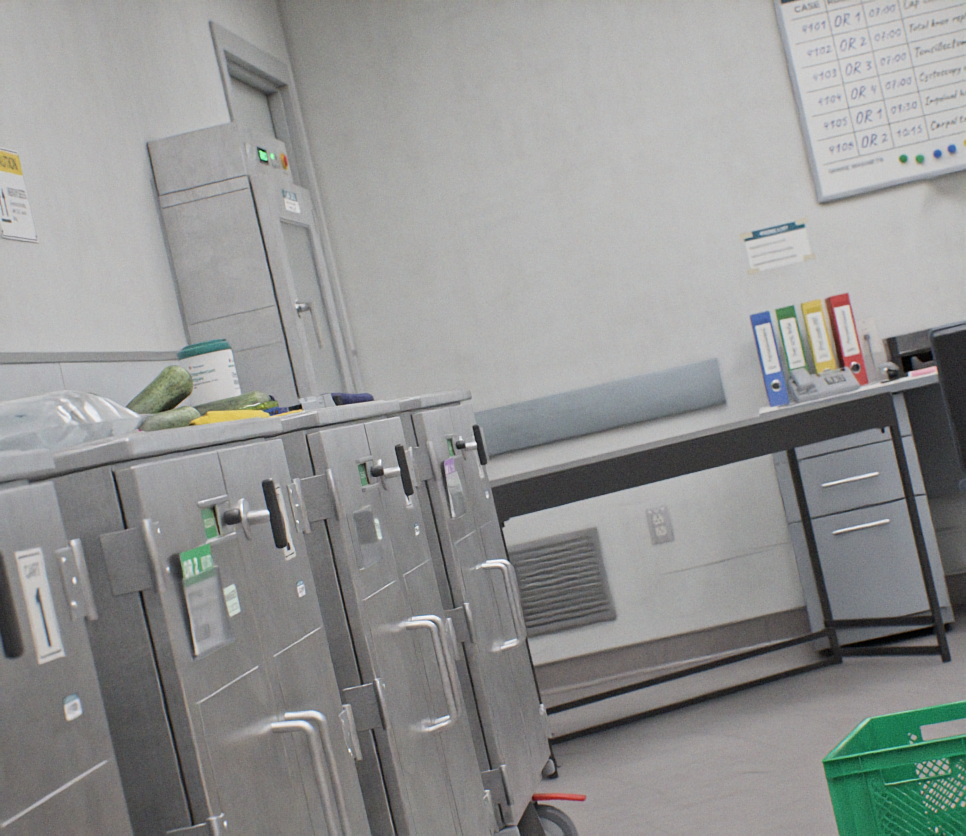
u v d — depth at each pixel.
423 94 8.894
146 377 5.884
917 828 4.766
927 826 4.760
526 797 5.015
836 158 8.750
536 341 8.880
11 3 5.448
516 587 5.206
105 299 5.677
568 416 8.854
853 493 8.094
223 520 2.924
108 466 2.606
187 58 7.174
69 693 2.218
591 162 8.845
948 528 8.762
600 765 6.954
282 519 3.059
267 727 2.930
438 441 4.903
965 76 8.701
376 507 4.023
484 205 8.884
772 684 7.816
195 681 2.659
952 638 7.934
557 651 8.902
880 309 8.764
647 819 5.942
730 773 6.328
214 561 2.861
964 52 8.699
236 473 3.074
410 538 4.294
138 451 2.624
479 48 8.871
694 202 8.815
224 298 6.406
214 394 5.436
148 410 4.169
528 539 8.901
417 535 4.378
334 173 8.932
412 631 4.101
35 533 2.224
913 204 8.744
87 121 5.875
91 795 2.210
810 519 7.935
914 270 8.749
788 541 8.815
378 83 8.908
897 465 8.079
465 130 8.884
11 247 5.041
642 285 8.839
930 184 8.736
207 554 2.794
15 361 4.884
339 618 3.692
